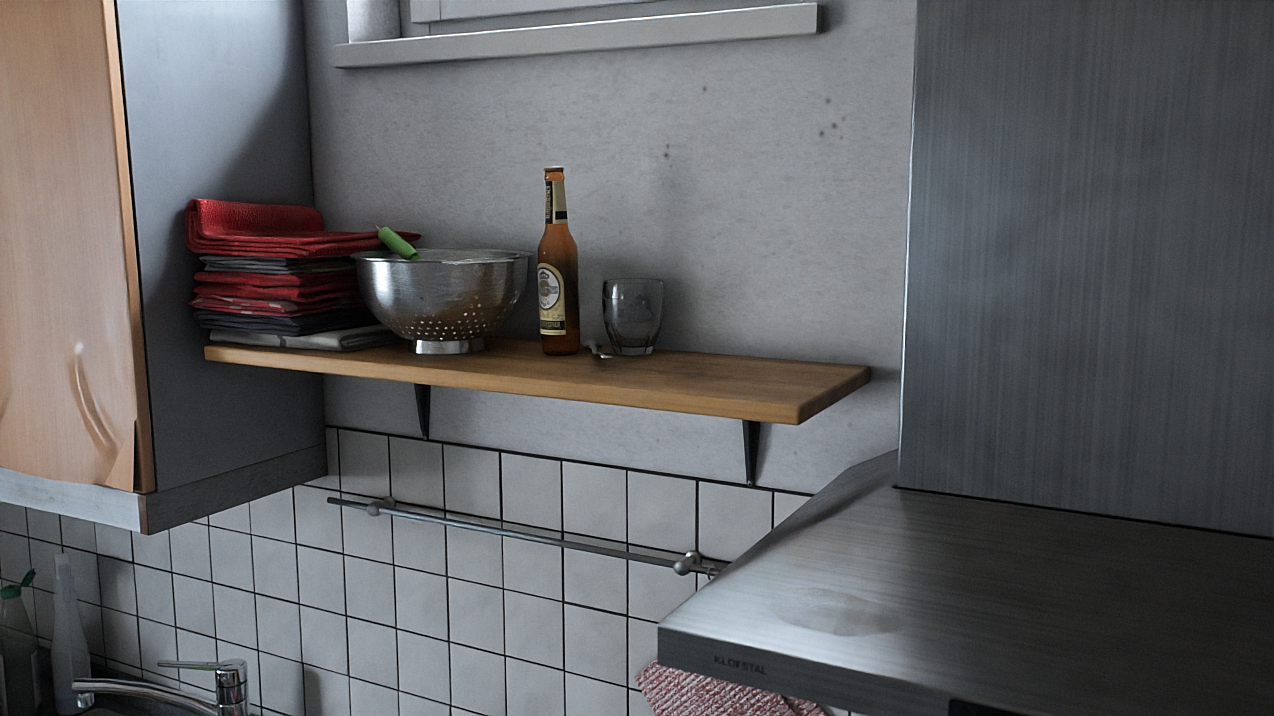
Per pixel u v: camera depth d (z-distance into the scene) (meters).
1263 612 0.727
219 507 1.453
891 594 0.793
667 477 1.341
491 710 1.542
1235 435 0.804
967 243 0.877
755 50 1.209
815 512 0.992
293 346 1.336
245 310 1.323
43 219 1.365
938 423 0.910
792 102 1.197
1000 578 0.795
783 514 1.271
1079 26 0.814
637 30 1.254
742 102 1.226
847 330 1.205
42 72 1.322
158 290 1.342
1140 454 0.837
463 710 1.569
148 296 1.330
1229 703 0.654
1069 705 0.668
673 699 1.361
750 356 1.267
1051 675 0.694
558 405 1.413
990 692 0.686
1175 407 0.820
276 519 1.704
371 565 1.617
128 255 1.304
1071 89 0.823
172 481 1.382
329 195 1.556
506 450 1.466
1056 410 0.862
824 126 1.183
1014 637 0.733
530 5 1.448
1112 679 0.684
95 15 1.259
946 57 0.864
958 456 0.906
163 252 1.345
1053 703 0.671
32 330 1.409
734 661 0.767
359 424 1.594
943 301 0.893
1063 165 0.833
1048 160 0.838
